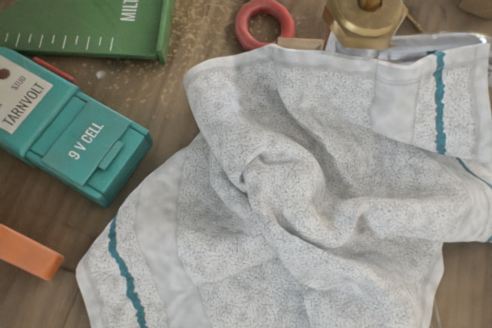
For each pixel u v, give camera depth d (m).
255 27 0.423
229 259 0.313
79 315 0.335
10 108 0.354
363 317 0.299
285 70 0.313
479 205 0.328
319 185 0.317
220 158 0.316
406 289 0.314
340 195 0.340
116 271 0.331
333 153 0.327
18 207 0.360
